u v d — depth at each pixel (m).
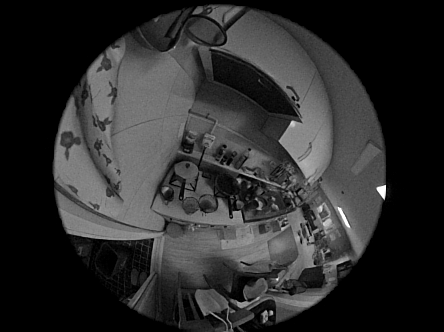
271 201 1.169
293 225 1.666
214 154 0.798
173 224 0.635
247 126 0.604
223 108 0.501
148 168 0.264
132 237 0.111
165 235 0.627
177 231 0.594
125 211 0.108
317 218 1.777
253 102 0.437
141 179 0.219
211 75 0.234
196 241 0.763
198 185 0.620
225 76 0.221
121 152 0.092
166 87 0.128
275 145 0.721
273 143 0.706
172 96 0.195
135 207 0.172
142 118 0.124
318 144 0.356
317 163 0.541
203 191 0.599
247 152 0.790
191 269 0.377
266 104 0.350
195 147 0.733
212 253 0.682
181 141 0.668
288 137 0.375
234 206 0.526
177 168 0.492
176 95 0.215
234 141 0.707
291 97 0.144
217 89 0.385
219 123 0.589
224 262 0.585
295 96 0.174
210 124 0.592
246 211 0.591
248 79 0.183
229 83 0.294
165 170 0.499
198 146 0.728
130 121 0.086
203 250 0.684
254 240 1.028
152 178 0.322
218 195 0.633
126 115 0.063
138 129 0.130
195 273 0.340
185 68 0.111
